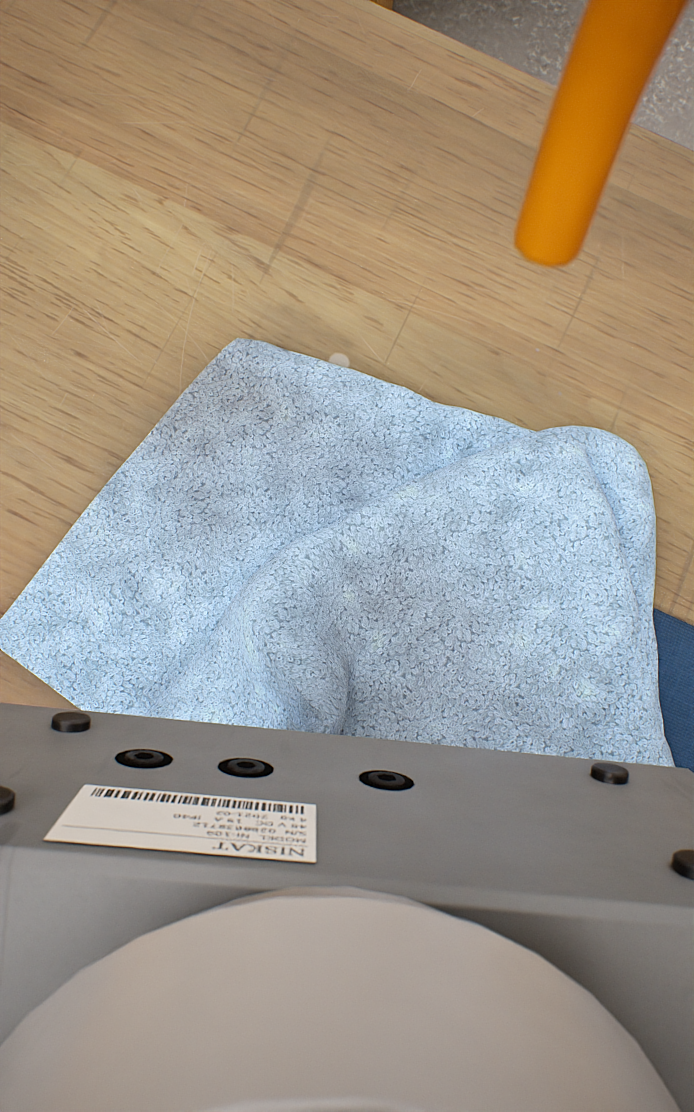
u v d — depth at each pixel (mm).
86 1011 73
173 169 334
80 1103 59
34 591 294
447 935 78
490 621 270
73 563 297
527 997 73
